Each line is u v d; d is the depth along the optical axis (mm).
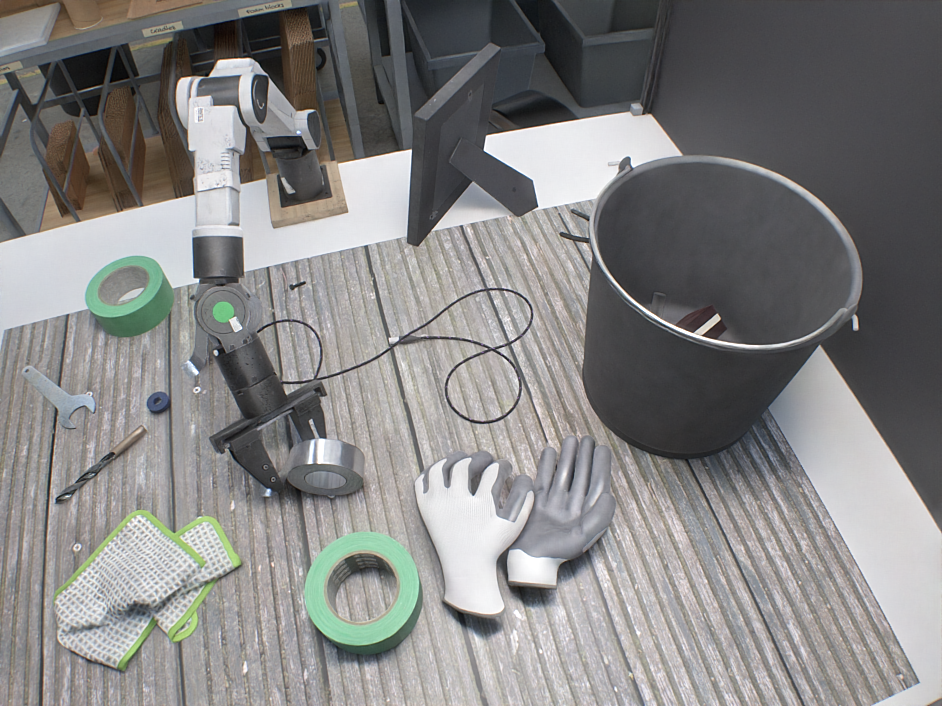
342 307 987
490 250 1049
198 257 715
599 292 703
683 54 1093
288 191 1089
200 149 714
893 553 746
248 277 1028
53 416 884
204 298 704
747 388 668
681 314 953
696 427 747
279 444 854
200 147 713
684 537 769
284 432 864
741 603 721
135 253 1070
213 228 710
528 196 1084
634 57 2184
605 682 678
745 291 870
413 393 896
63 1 1574
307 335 958
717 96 1029
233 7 1645
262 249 1065
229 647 704
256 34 2740
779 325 828
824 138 816
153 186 2236
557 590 737
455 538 704
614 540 770
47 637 706
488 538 705
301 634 713
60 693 670
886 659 674
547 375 908
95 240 1093
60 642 693
